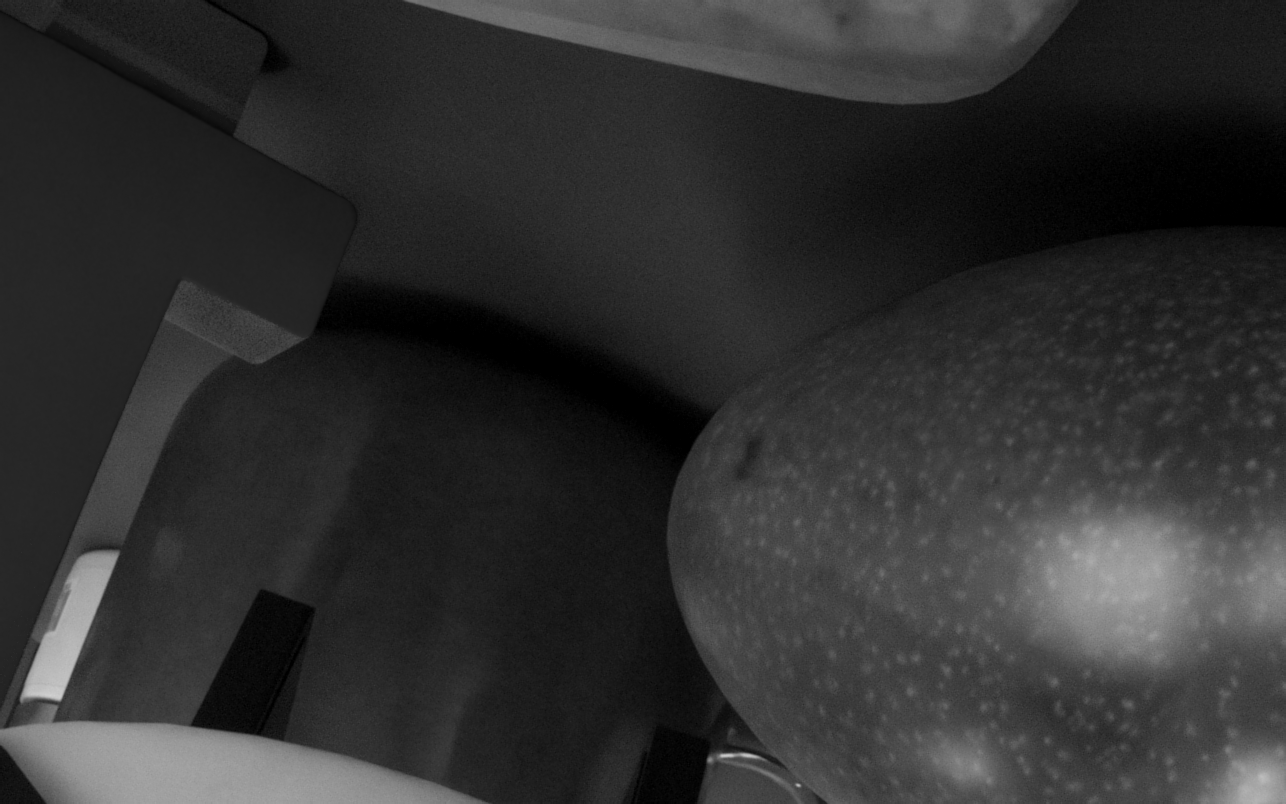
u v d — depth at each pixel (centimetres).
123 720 25.8
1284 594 16.1
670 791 14.8
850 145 21.1
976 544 17.5
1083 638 16.7
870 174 21.5
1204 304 17.5
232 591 26.0
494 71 21.9
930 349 19.0
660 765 15.0
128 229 21.3
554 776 25.7
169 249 21.5
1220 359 17.0
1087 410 17.3
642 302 25.9
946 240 22.2
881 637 18.2
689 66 11.8
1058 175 20.4
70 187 21.1
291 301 22.1
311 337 27.9
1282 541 16.1
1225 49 17.7
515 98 22.3
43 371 20.6
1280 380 16.7
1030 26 11.2
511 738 25.5
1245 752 16.2
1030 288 18.8
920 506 18.0
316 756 12.3
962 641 17.5
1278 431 16.5
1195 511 16.5
